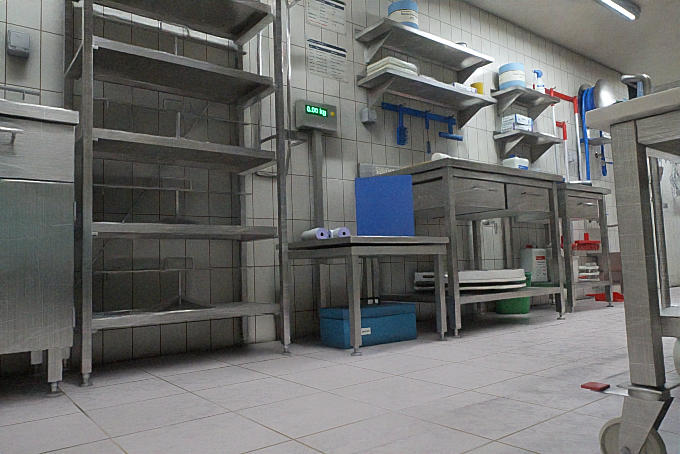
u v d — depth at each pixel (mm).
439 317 2446
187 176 2420
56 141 1600
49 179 1579
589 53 4965
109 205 2194
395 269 3205
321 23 3003
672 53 5038
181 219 2073
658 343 817
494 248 3859
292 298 2721
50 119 1575
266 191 2679
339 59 3068
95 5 2230
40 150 1571
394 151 3290
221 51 2588
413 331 2505
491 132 3965
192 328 2372
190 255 2396
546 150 4181
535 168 4006
